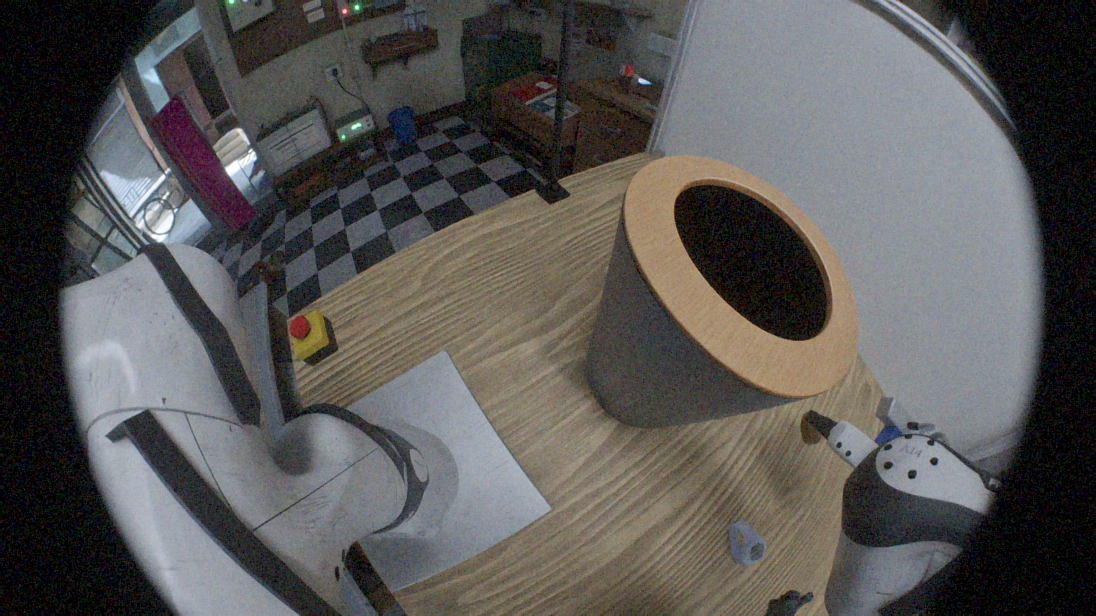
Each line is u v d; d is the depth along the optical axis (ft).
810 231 0.710
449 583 0.840
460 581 0.854
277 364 2.375
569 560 0.956
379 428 0.778
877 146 0.897
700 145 2.186
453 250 1.821
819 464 1.138
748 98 1.559
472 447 1.172
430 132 7.064
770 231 0.922
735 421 1.329
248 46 2.227
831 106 1.051
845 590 0.184
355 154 6.136
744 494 1.103
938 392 0.802
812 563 0.772
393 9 3.969
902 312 1.107
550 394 1.388
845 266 1.499
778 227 0.885
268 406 1.799
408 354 1.435
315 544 0.215
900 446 0.259
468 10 5.089
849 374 1.472
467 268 1.752
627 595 0.847
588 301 1.682
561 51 1.218
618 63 4.384
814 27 0.785
